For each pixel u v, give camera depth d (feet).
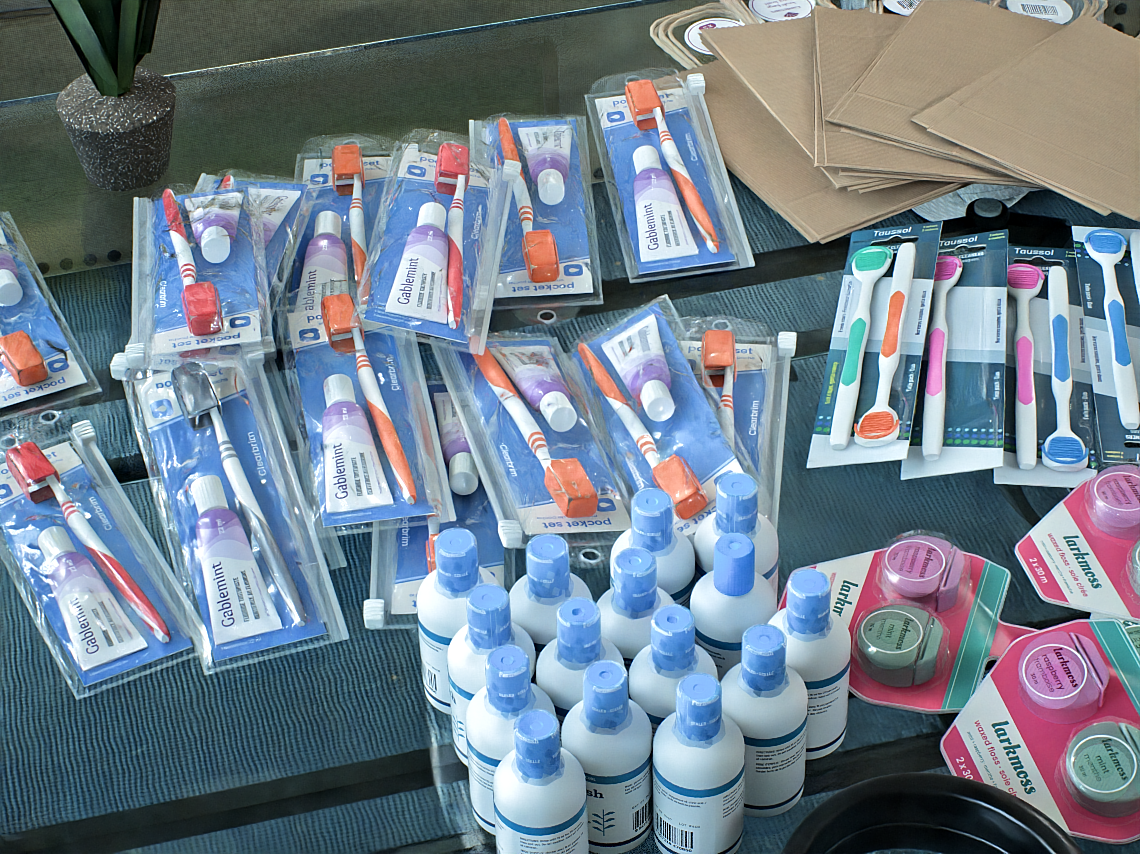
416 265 4.991
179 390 4.762
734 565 4.161
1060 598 4.528
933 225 5.296
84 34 5.332
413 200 5.237
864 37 5.835
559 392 4.819
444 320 4.925
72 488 4.821
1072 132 5.495
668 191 5.396
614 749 3.985
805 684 4.151
